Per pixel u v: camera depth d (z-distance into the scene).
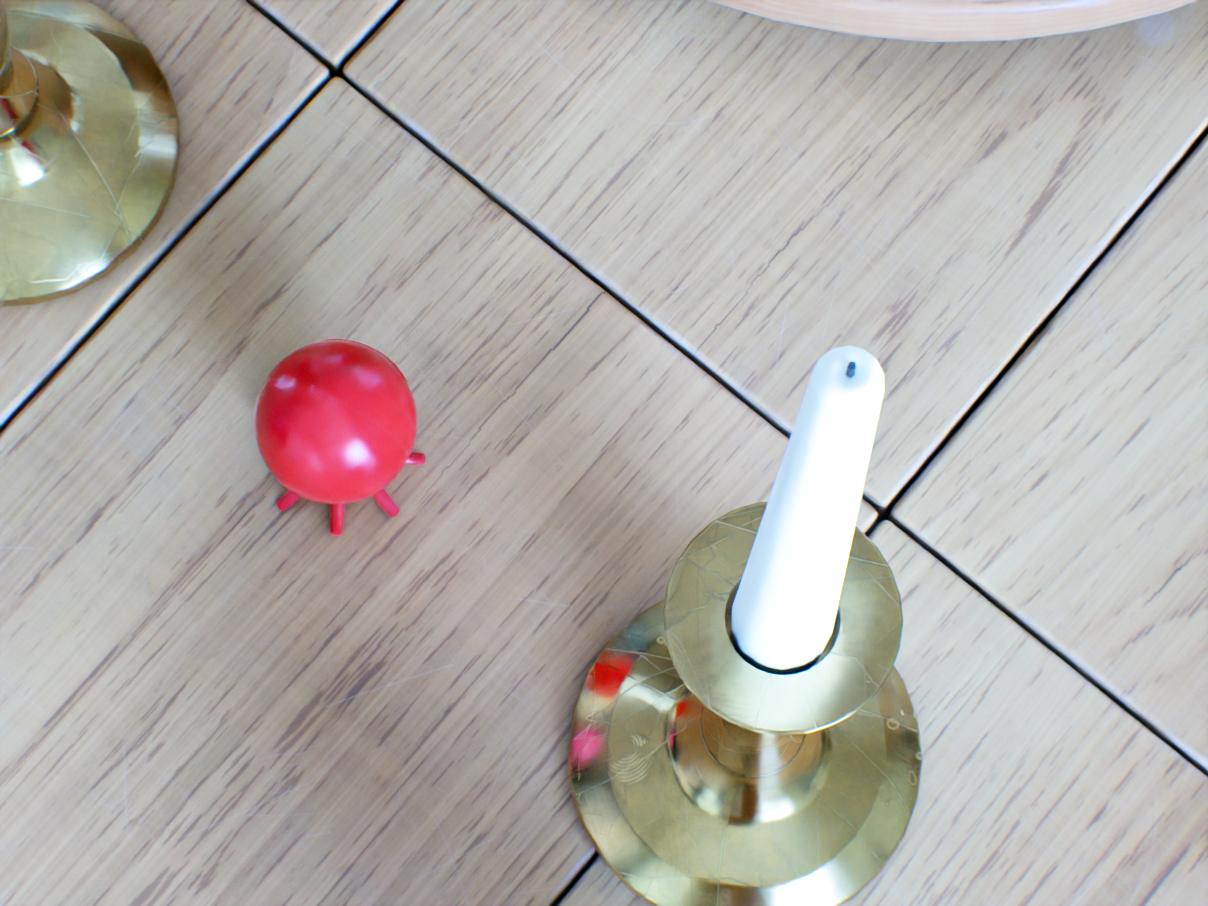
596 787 0.833
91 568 0.856
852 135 0.894
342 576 0.857
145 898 0.831
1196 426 0.871
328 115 0.894
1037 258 0.884
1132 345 0.877
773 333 0.877
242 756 0.842
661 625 0.844
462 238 0.884
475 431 0.868
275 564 0.857
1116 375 0.875
